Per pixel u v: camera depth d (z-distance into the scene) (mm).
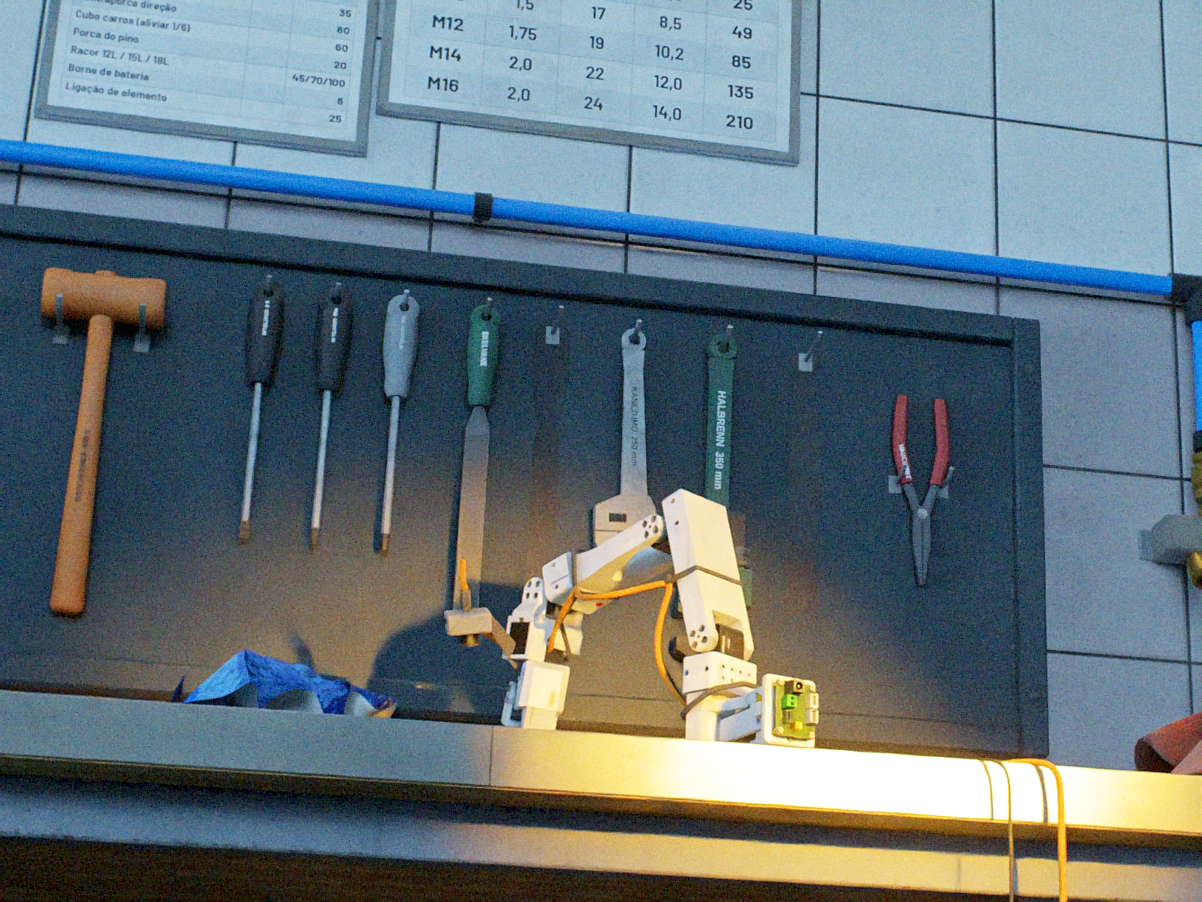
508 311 2465
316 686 1664
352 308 2426
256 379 2350
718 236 2526
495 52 2570
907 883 1678
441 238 2493
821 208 2609
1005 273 2596
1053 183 2688
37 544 2272
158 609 2278
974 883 1689
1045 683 2448
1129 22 2786
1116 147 2724
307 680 1671
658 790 1608
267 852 1590
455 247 2493
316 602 2315
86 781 1572
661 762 1615
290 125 2486
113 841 1565
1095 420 2599
